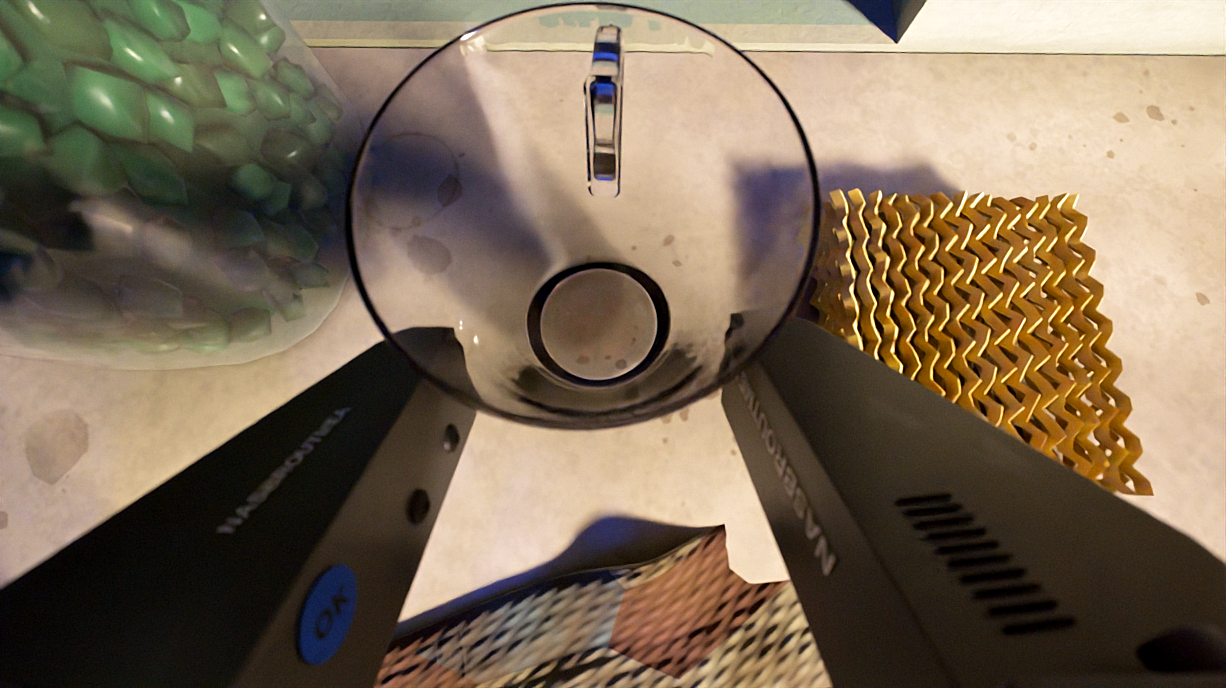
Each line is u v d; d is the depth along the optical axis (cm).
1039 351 12.5
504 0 18.9
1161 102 17.0
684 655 12.5
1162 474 13.8
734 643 12.7
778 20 18.3
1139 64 17.4
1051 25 16.9
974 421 6.1
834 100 17.3
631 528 13.8
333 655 5.0
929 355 12.6
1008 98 17.2
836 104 17.3
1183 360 14.7
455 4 18.9
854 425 6.2
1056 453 14.1
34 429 15.0
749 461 8.6
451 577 13.6
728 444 14.3
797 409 6.5
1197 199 16.0
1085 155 16.5
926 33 17.4
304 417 7.0
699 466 14.2
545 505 14.0
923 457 5.6
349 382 7.8
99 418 15.0
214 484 5.8
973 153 16.7
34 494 14.4
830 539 5.4
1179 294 15.2
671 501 14.0
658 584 12.7
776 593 13.3
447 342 9.0
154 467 14.6
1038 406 12.3
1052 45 17.7
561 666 12.6
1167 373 14.6
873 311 13.0
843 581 5.1
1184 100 17.0
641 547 13.7
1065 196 13.6
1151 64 17.4
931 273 13.2
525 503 14.1
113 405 15.1
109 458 14.7
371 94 17.9
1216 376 14.5
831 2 18.5
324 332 15.5
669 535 13.7
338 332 15.5
